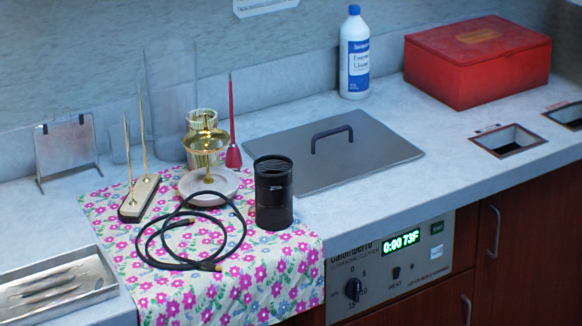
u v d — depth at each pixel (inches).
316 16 85.03
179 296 57.26
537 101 82.61
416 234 68.97
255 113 83.55
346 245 63.40
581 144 74.04
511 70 83.10
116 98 77.23
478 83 81.32
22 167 73.99
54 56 73.10
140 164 75.11
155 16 76.63
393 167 71.43
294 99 85.94
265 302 60.74
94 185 72.09
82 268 60.50
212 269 58.80
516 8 94.00
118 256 61.64
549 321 82.63
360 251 66.46
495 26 88.74
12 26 70.41
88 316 55.50
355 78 84.27
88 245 61.57
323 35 86.13
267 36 82.98
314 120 81.23
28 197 70.90
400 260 69.00
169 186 70.81
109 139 77.36
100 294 56.58
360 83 84.52
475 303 75.67
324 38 86.30
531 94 84.28
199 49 79.83
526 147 73.40
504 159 71.78
